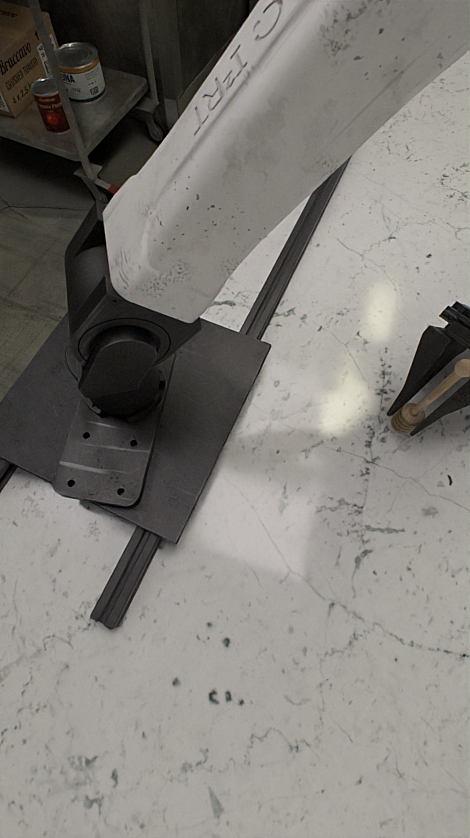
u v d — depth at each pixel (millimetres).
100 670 293
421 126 537
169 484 320
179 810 261
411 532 329
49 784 267
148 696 286
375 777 267
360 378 386
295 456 356
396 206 478
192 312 221
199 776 268
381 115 152
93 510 339
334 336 406
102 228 220
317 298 425
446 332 312
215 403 348
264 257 448
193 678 290
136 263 189
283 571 318
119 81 1476
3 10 1364
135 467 316
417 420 341
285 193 175
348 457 355
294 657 295
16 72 1332
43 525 334
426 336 321
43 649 298
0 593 314
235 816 260
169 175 172
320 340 404
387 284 431
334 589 313
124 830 258
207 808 262
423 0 121
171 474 323
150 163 191
